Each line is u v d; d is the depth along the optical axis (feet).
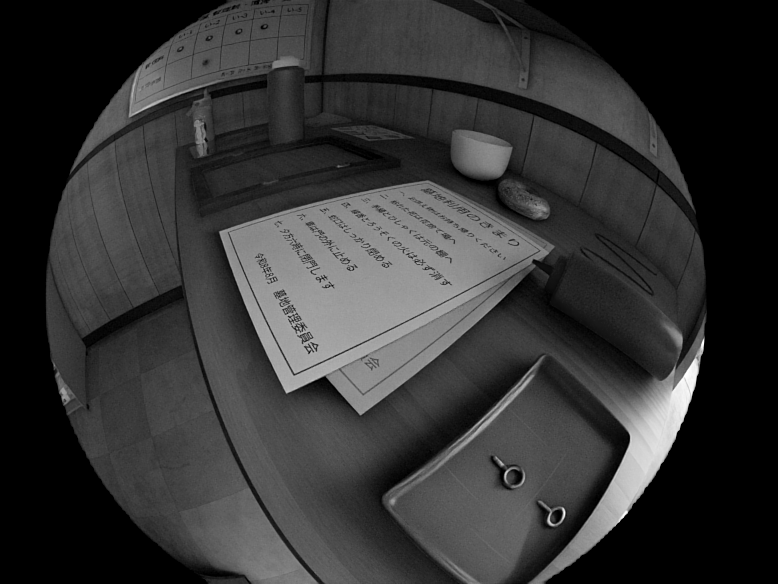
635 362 0.610
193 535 1.540
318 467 0.437
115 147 1.926
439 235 0.938
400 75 2.209
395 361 0.575
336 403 0.536
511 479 0.409
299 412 0.514
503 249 0.911
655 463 1.757
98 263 2.569
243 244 0.845
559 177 1.559
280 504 0.376
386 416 0.522
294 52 2.662
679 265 0.921
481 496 0.390
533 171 1.711
